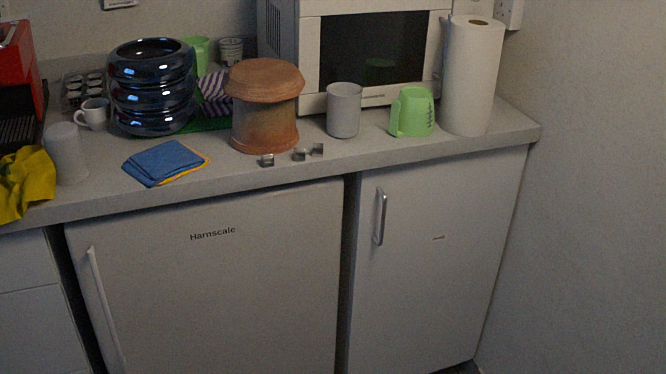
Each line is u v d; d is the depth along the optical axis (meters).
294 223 1.147
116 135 1.120
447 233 1.342
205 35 1.453
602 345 1.162
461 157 1.230
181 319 1.170
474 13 1.210
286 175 1.055
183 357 1.231
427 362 1.607
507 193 1.349
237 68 1.044
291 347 1.344
